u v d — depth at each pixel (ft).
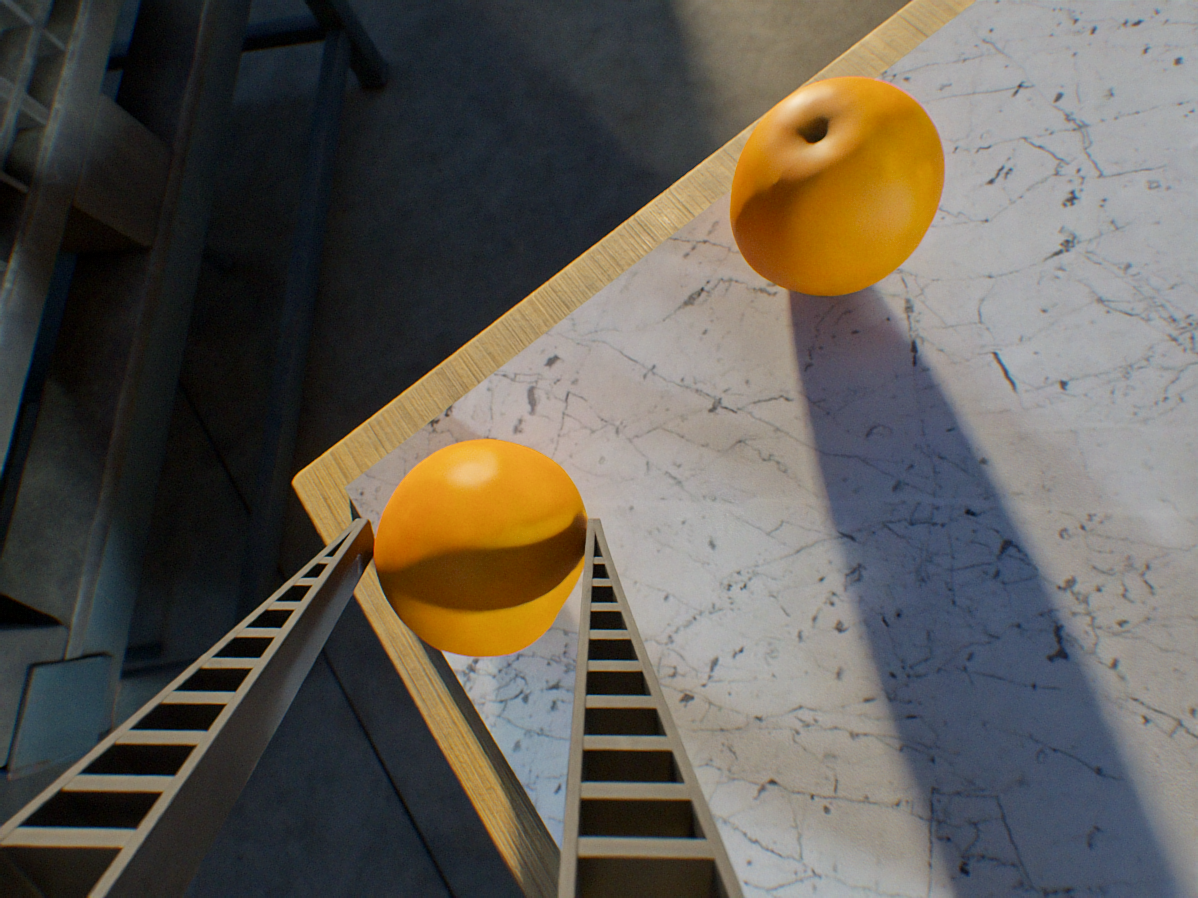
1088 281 0.700
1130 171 0.722
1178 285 0.682
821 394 0.723
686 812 0.334
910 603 0.653
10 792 3.749
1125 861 0.571
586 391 0.775
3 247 2.042
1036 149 0.748
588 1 4.428
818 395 0.723
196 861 0.352
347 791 3.400
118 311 2.516
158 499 4.061
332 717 3.513
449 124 4.382
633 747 0.358
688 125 4.035
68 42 2.232
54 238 2.163
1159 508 0.634
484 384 0.802
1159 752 0.586
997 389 0.690
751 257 0.672
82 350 2.500
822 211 0.574
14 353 2.030
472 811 3.262
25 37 2.098
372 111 4.536
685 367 0.760
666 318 0.780
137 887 0.309
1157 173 0.716
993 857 0.589
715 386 0.747
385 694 3.491
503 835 0.677
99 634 2.322
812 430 0.714
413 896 3.213
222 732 0.376
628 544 0.720
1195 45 0.744
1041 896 0.575
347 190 4.401
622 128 4.119
